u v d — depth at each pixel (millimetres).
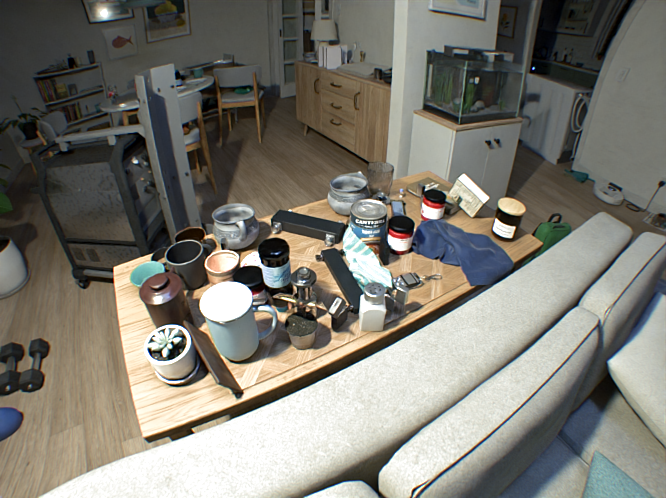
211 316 555
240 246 884
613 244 872
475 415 464
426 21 1740
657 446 720
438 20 1770
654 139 2439
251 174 2966
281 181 2854
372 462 510
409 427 516
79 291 1827
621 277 682
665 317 779
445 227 940
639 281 695
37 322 1607
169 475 422
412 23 1709
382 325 693
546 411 485
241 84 3225
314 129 3483
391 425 509
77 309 1711
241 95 3384
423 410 530
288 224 956
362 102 2546
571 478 668
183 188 1708
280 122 4071
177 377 580
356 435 494
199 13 3916
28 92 3322
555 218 2463
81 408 1240
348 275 810
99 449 1108
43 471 1030
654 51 2290
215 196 2680
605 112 2719
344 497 381
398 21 1741
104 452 1102
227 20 4170
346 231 907
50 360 1419
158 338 576
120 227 1564
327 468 458
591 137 2945
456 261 857
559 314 703
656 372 669
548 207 2594
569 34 5131
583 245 864
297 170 3012
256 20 4370
